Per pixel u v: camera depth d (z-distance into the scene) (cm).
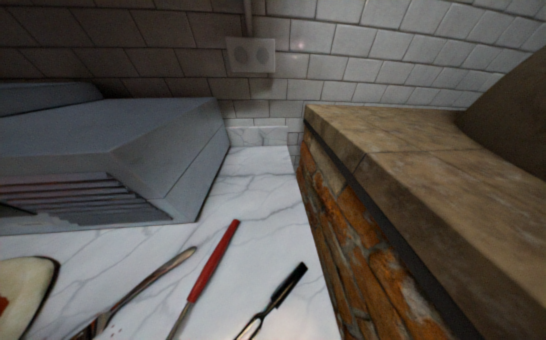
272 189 36.3
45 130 16.0
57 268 19.6
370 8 31.9
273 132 52.5
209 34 32.4
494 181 13.6
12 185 13.3
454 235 9.1
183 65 36.4
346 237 26.5
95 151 11.9
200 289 17.3
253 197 33.7
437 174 14.4
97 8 26.9
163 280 19.3
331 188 32.9
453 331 9.8
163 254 22.2
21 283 17.3
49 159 11.7
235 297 18.2
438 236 10.1
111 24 28.8
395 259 14.8
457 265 9.0
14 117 20.6
